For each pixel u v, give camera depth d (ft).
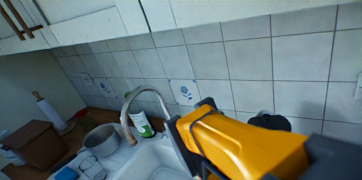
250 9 0.828
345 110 1.910
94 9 1.307
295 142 0.499
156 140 3.054
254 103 2.377
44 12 1.603
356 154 0.396
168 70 2.747
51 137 3.157
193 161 1.044
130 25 1.203
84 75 3.926
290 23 1.696
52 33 1.685
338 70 1.734
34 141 2.941
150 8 1.062
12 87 3.606
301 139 0.500
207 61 2.343
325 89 1.884
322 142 0.461
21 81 3.715
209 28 2.083
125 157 2.946
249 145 0.562
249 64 2.107
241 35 1.962
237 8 0.851
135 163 2.860
